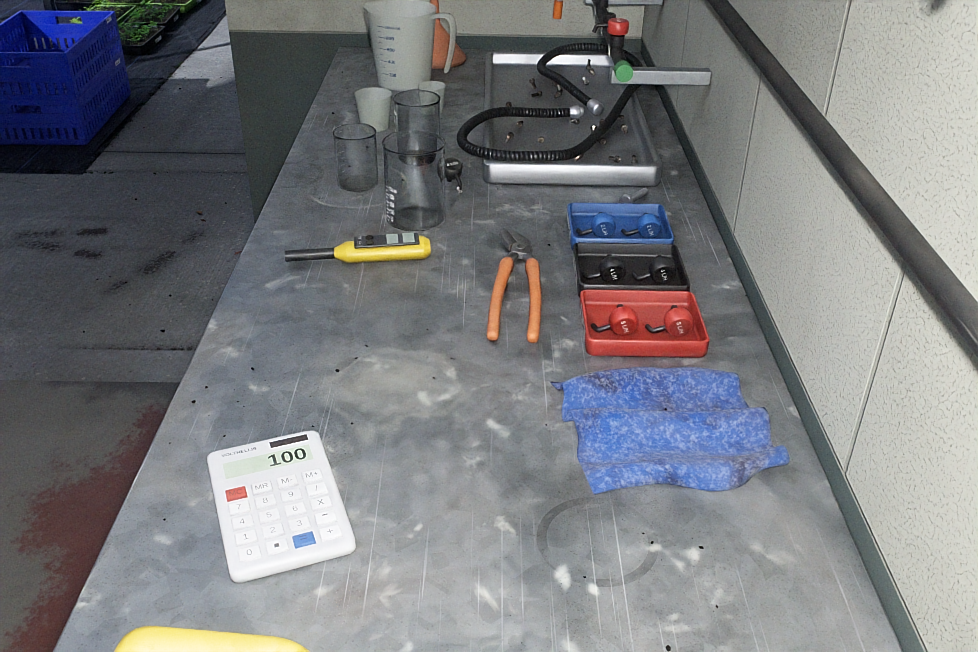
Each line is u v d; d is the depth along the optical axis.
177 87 4.313
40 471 2.121
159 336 2.588
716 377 0.945
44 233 3.088
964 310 0.522
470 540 0.772
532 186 1.360
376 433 0.886
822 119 0.766
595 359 0.994
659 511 0.804
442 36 1.811
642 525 0.790
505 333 1.033
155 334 2.596
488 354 0.999
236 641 0.584
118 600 0.714
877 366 0.748
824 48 0.877
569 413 0.893
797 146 0.950
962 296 0.532
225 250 3.009
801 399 0.926
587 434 0.871
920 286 0.676
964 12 0.620
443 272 1.145
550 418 0.909
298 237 1.216
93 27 4.037
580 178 1.354
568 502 0.812
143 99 4.169
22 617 1.779
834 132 0.743
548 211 1.292
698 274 1.151
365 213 1.277
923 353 0.670
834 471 0.837
